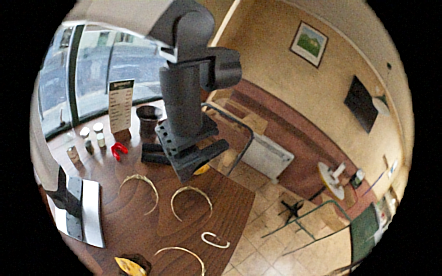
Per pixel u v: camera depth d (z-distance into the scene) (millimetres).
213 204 362
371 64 401
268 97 1303
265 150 1411
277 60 1119
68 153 132
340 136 1001
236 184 476
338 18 367
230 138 827
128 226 171
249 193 457
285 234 914
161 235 203
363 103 661
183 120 168
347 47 586
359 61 547
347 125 916
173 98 145
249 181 1539
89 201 130
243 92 1406
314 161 1250
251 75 1303
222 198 395
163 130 205
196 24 84
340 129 984
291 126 1270
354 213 904
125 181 276
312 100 1085
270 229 965
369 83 546
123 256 84
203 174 456
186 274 123
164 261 137
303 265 449
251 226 965
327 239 754
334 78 861
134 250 121
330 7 314
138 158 372
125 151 351
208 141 1826
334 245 583
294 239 844
